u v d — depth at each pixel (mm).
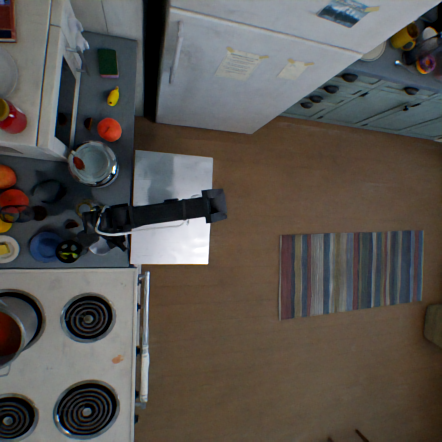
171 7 822
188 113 1711
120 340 1065
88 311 1068
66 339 1011
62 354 1009
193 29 909
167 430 2036
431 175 2704
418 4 751
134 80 1052
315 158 2328
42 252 975
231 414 2176
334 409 2451
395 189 2579
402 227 2614
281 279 2260
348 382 2486
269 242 2229
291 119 2257
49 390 999
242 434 2207
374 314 2547
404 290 2635
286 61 1080
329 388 2429
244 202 2161
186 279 2050
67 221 1000
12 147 777
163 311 2008
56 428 1007
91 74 1010
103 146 911
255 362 2222
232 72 1178
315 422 2399
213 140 2081
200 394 2101
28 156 917
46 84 737
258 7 798
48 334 994
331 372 2430
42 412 993
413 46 1332
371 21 833
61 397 1006
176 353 2042
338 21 837
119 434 1071
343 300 2438
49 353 996
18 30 713
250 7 799
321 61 1068
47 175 978
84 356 1030
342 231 2422
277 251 2250
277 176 2234
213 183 2089
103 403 1079
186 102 1537
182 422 2067
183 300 2047
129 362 1076
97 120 1020
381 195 2534
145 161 1041
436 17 1476
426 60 1424
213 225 2097
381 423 2611
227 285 2139
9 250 946
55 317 1000
